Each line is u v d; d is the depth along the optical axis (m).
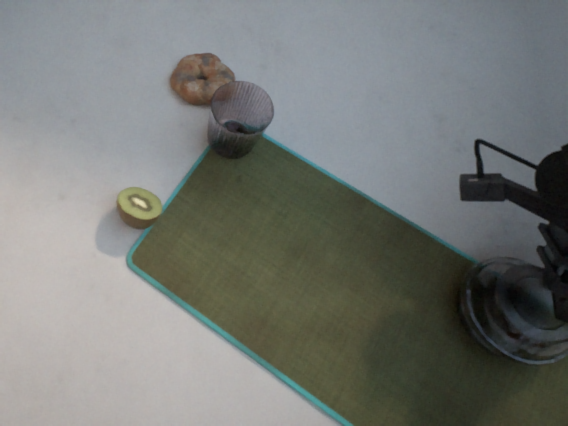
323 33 0.861
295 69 0.829
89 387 0.620
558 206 0.546
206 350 0.638
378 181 0.739
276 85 0.815
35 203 0.727
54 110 0.796
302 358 0.629
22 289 0.673
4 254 0.694
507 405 0.605
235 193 0.728
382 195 0.730
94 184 0.739
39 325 0.652
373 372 0.622
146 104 0.800
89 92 0.810
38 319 0.655
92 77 0.823
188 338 0.644
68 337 0.645
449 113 0.790
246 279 0.673
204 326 0.651
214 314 0.653
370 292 0.665
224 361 0.632
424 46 0.848
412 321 0.648
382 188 0.735
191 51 0.846
